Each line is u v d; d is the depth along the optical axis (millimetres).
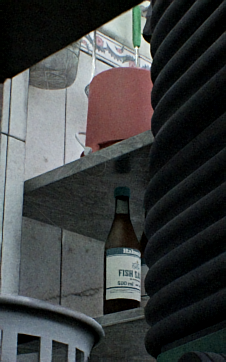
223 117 998
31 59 226
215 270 966
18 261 1495
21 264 1724
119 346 1517
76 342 527
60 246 1818
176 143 1114
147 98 1563
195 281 1010
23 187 1597
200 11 1053
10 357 475
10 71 232
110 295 1431
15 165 1542
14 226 1507
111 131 1531
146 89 1569
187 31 1090
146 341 1147
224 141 1004
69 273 1818
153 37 1202
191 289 1022
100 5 201
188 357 838
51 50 221
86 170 1482
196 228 1046
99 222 1747
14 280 1478
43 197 1610
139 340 1463
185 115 1067
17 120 1571
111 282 1437
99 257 1898
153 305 1126
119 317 1337
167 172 1131
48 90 1900
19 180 1541
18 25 210
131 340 1463
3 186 1510
